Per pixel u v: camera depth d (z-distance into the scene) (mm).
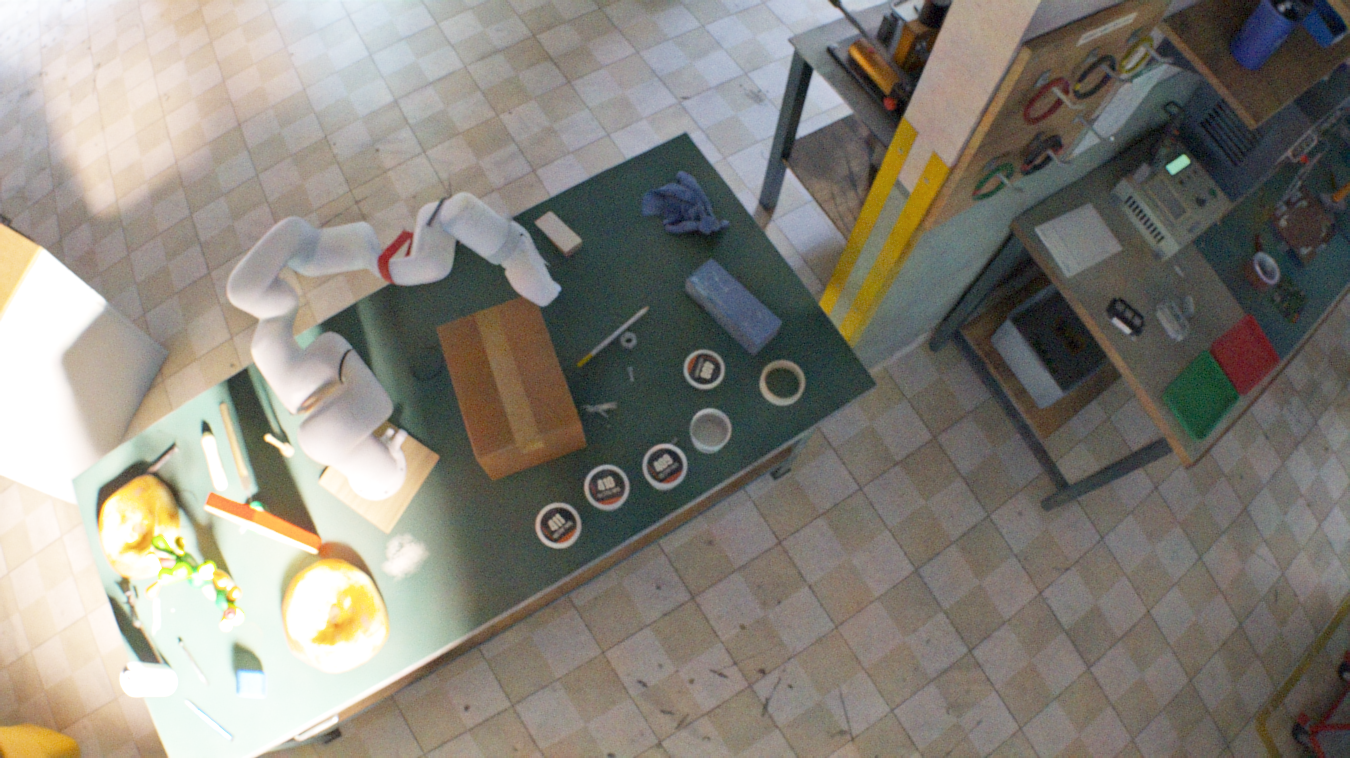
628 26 3015
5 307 1649
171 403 2380
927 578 2308
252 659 1390
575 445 1544
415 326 1656
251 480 1518
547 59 2936
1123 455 2474
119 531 1430
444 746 2072
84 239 2589
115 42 2968
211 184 2689
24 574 2125
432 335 1650
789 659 2211
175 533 1438
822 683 2189
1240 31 1134
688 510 2156
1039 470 2443
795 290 1726
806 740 2129
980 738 2139
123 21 3019
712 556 2308
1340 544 2382
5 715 1941
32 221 2613
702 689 2171
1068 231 1818
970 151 1182
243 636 1404
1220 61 1157
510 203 2694
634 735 2116
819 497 2384
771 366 1634
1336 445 2528
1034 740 2137
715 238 1762
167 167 2714
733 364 1658
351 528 1498
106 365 2142
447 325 1487
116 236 2598
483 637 2007
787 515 2361
